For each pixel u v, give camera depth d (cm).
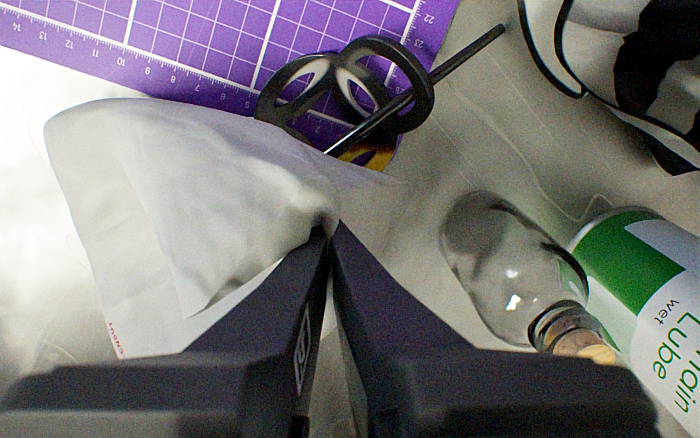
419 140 20.3
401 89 19.1
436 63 19.1
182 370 5.1
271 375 6.4
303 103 18.5
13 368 22.7
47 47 17.1
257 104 18.1
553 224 22.6
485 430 5.0
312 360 10.3
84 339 22.4
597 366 5.2
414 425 5.1
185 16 17.2
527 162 21.2
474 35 18.8
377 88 17.8
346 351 10.2
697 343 15.3
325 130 19.4
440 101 19.8
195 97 18.4
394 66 18.7
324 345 24.0
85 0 16.6
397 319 8.1
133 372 5.0
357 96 19.0
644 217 21.4
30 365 22.7
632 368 18.8
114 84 18.2
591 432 5.2
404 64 16.3
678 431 29.7
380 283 9.2
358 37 16.9
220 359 5.9
